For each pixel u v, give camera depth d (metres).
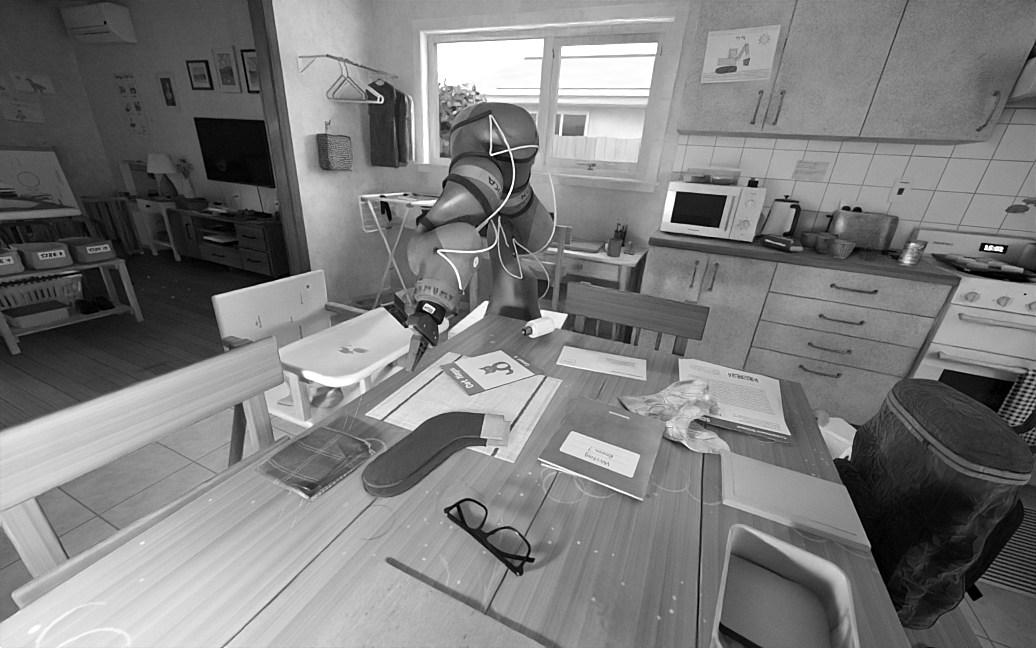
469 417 0.787
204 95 3.888
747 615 0.460
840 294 1.846
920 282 1.716
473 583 0.491
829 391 2.000
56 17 4.326
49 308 2.470
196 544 0.515
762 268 1.939
